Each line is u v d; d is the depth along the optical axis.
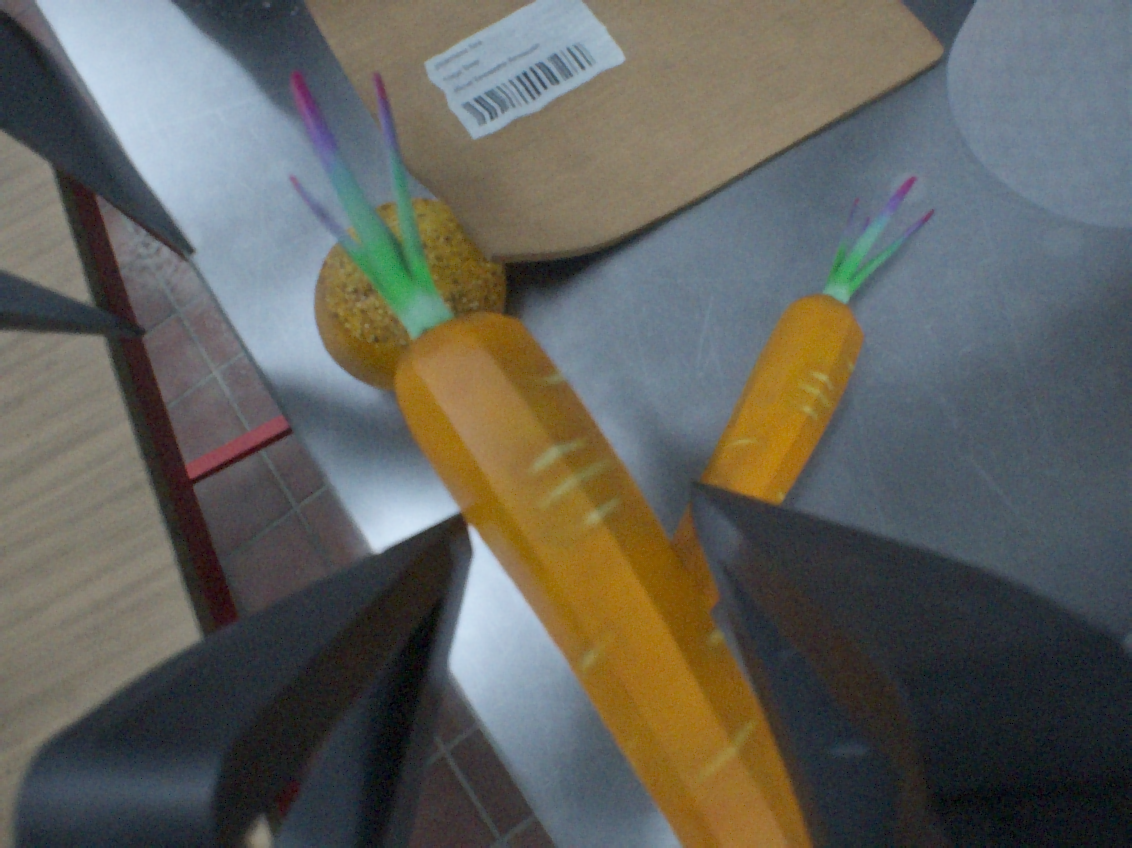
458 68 0.297
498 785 1.058
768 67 0.281
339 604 0.089
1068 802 0.051
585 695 0.233
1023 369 0.244
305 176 0.298
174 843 0.057
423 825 1.054
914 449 0.242
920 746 0.052
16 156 0.448
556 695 0.234
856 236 0.264
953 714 0.053
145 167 0.308
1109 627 0.221
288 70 0.313
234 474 1.232
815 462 0.244
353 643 0.083
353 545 1.176
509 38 0.299
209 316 1.319
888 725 0.057
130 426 0.389
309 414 0.269
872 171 0.270
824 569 0.078
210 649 0.079
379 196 0.291
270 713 0.066
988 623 0.060
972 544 0.232
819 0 0.287
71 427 0.393
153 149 0.311
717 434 0.250
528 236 0.254
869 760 0.086
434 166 0.275
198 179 0.303
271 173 0.300
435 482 0.257
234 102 0.312
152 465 0.389
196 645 0.080
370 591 0.093
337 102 0.306
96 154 0.108
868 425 0.245
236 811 0.060
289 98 0.309
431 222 0.246
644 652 0.107
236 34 0.322
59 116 0.105
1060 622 0.058
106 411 0.393
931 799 0.052
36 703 0.355
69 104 0.105
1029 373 0.244
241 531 1.204
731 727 0.107
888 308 0.255
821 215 0.267
